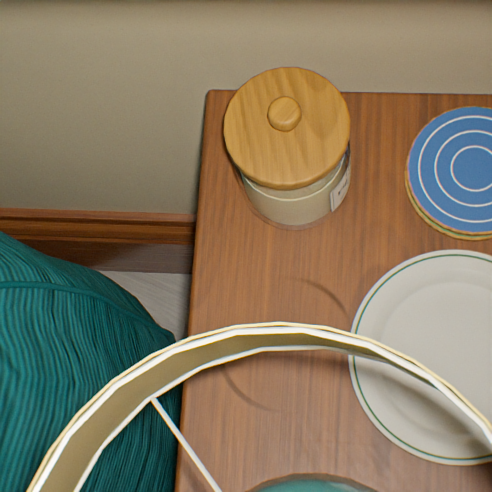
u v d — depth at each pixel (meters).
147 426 1.026
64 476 0.512
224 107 0.879
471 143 0.835
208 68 0.925
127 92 0.981
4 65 0.948
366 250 0.834
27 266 0.918
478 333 0.800
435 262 0.809
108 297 1.116
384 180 0.847
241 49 0.890
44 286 0.918
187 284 1.427
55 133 1.080
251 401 0.811
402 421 0.782
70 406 0.906
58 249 1.370
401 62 0.890
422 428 0.782
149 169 1.152
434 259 0.810
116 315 1.031
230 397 0.814
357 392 0.789
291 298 0.830
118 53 0.912
